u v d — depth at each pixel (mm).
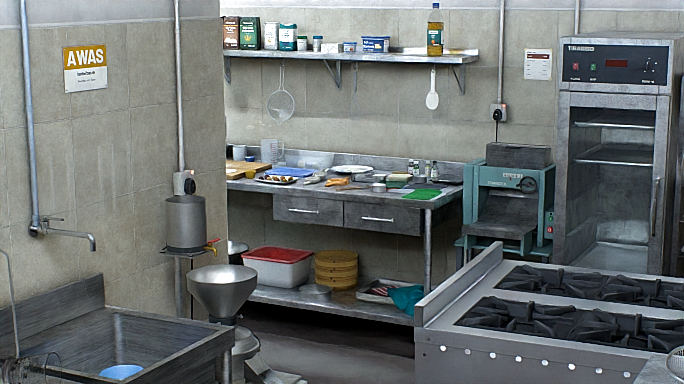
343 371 5205
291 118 6220
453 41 5664
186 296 4108
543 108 5498
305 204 5447
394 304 5524
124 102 3666
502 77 5571
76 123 3457
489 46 5575
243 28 6048
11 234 3241
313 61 6084
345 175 5813
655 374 1820
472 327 3227
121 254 3726
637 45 4525
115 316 3536
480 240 5305
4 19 3144
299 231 6334
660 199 4597
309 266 6000
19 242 3274
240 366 3736
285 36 5957
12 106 3197
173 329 3447
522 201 5290
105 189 3617
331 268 5781
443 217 5456
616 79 4592
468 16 5600
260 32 6068
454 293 3483
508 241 5282
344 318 6034
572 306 3379
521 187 5110
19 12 3196
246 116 6365
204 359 3233
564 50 4676
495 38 5552
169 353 3470
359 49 5928
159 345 3485
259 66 6260
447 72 5711
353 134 6046
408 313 5399
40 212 3345
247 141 6393
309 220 5453
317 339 5677
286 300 5640
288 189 5473
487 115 5648
